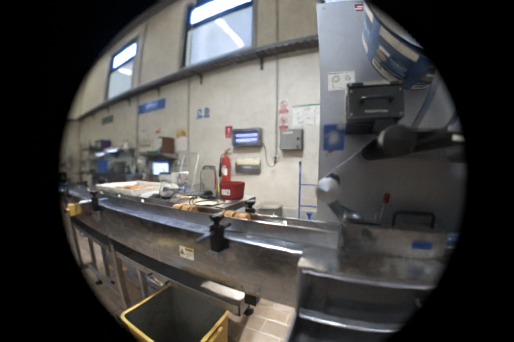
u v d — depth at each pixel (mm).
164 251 655
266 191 2744
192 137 3261
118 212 779
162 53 3495
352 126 501
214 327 618
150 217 702
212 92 3021
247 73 2736
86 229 1135
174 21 3329
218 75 2952
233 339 1025
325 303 476
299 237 496
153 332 720
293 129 2394
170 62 3403
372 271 350
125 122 4150
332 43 633
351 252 439
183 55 3327
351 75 618
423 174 550
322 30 642
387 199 523
